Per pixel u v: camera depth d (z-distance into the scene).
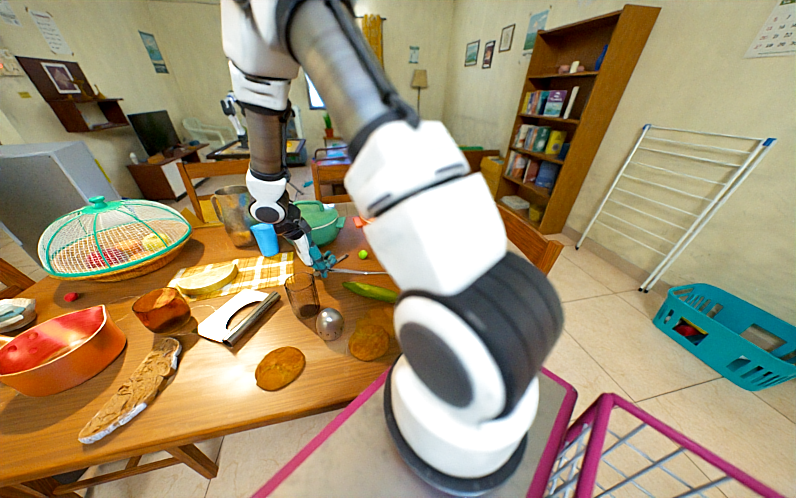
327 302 0.630
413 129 0.185
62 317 0.489
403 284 0.208
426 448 0.233
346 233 0.932
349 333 0.550
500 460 0.227
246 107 0.354
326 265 0.682
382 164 0.180
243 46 0.280
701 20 1.407
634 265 1.867
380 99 0.197
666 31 1.557
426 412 0.220
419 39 4.214
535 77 2.252
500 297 0.176
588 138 1.951
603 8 1.893
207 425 0.397
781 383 1.212
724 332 1.195
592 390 1.173
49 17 2.149
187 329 0.554
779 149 1.203
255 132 0.383
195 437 0.390
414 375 0.234
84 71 2.404
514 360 0.155
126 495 0.853
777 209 1.227
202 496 0.853
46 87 2.059
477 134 3.784
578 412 1.091
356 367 0.483
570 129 2.249
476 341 0.157
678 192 1.583
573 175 2.117
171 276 0.709
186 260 0.775
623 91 1.802
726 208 1.391
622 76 1.739
